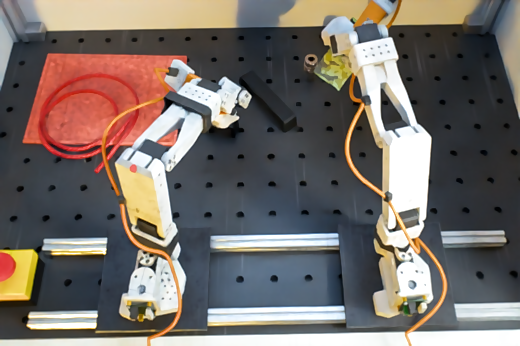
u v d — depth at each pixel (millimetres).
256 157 1020
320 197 978
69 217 961
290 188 988
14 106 1079
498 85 1100
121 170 693
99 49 1150
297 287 898
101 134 1041
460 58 1135
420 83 1103
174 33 1171
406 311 789
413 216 777
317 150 1027
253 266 916
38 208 970
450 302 858
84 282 903
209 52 1145
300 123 1057
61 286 900
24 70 1123
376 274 881
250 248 916
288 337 862
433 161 1014
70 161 1017
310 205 971
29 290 856
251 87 1062
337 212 975
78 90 1084
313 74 1090
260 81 1069
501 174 1000
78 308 882
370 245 905
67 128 1048
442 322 843
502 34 1129
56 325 851
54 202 976
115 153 1025
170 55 1141
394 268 822
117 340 860
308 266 916
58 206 972
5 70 1122
